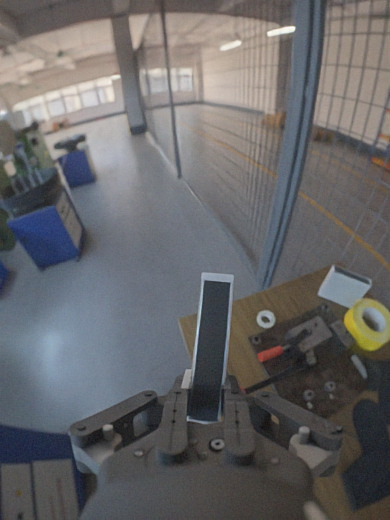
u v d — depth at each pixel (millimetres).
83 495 622
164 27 1613
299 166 754
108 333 1360
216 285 155
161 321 1416
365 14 1233
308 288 581
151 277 1712
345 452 272
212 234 2062
